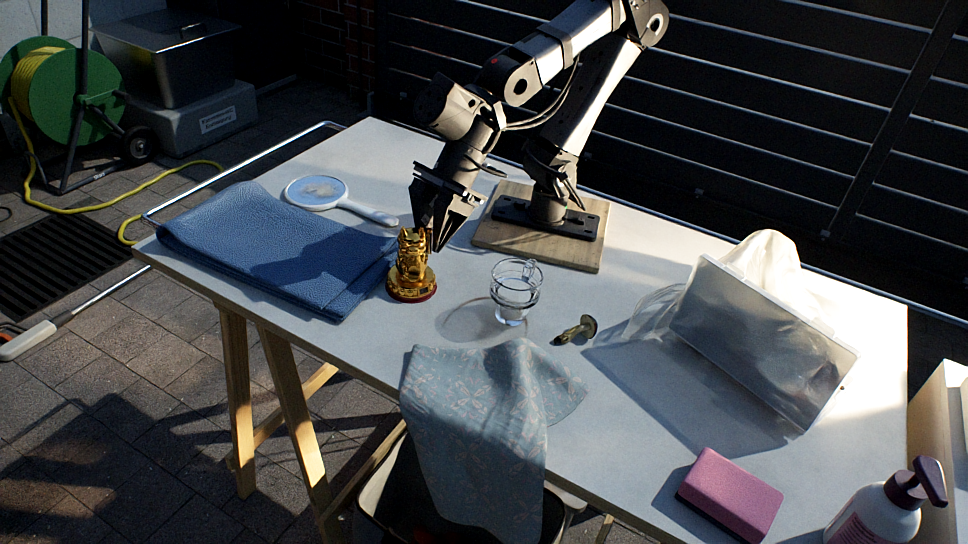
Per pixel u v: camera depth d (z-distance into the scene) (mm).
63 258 2287
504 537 795
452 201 857
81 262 2097
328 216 1083
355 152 1272
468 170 872
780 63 2106
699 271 824
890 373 890
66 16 2569
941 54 1856
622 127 2516
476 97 829
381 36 2870
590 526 1497
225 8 2804
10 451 1520
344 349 839
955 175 2010
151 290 2020
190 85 2627
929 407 875
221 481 1508
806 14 1995
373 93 3088
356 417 1693
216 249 948
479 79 880
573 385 810
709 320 832
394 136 1342
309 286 900
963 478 729
